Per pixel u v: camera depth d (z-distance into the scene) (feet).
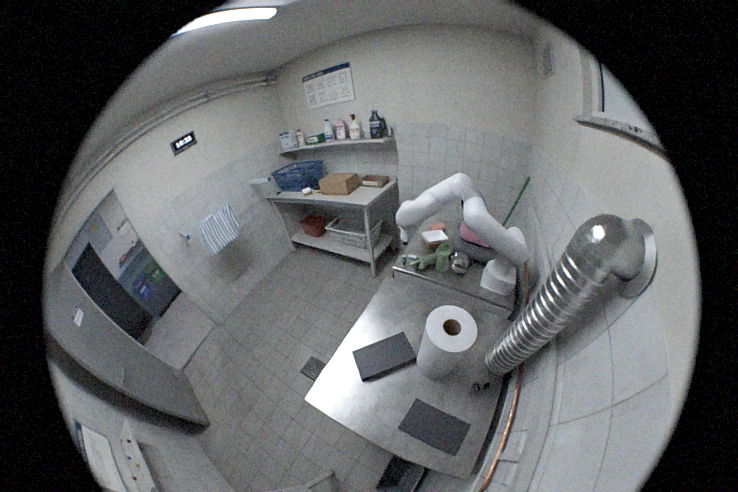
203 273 5.380
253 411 4.584
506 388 1.913
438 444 1.427
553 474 0.506
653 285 0.250
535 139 2.482
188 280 4.903
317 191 5.827
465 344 1.330
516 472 0.762
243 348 5.912
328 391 1.938
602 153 0.534
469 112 3.140
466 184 1.682
